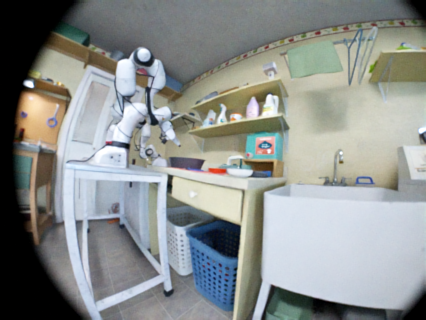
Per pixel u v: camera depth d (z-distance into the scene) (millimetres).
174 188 642
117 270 523
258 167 972
